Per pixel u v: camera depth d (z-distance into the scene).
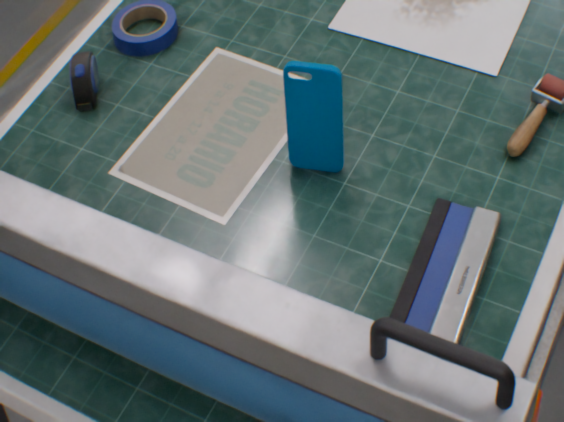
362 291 1.371
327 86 1.421
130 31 1.776
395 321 1.040
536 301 1.343
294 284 1.387
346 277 1.389
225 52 1.717
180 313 1.152
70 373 1.315
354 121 1.586
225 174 1.530
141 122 1.619
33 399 1.297
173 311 1.157
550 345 1.316
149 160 1.561
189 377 1.217
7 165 1.579
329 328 1.103
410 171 1.509
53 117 1.644
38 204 1.254
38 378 1.313
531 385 1.035
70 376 1.312
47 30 3.335
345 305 1.358
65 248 1.203
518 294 1.348
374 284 1.377
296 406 1.157
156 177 1.536
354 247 1.422
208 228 1.464
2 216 1.245
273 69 1.679
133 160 1.563
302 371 1.102
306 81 1.425
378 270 1.392
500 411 1.018
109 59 1.729
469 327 1.320
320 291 1.376
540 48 1.673
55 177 1.553
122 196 1.517
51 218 1.237
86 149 1.588
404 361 1.068
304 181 1.510
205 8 1.802
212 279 1.158
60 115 1.646
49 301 1.289
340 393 1.092
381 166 1.519
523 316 1.329
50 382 1.308
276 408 1.169
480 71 1.640
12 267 1.312
